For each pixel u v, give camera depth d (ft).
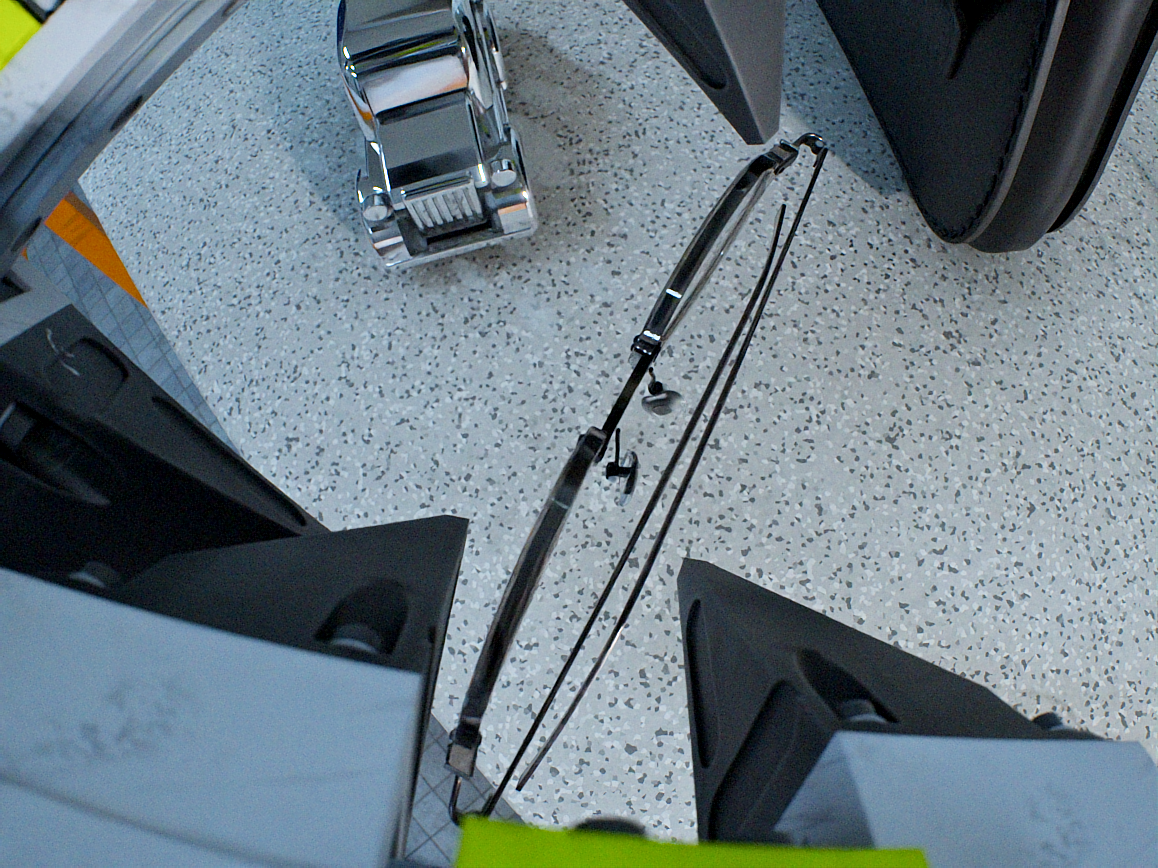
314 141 0.975
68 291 4.593
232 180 0.975
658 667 0.711
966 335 0.776
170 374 4.228
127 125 1.061
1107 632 0.658
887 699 0.251
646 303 0.832
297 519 0.359
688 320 0.820
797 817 0.216
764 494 0.751
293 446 0.830
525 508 0.776
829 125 0.883
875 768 0.195
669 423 0.786
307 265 0.907
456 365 0.836
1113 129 0.552
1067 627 0.667
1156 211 0.797
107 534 0.272
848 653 0.297
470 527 0.777
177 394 4.176
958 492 0.726
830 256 0.825
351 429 0.827
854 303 0.803
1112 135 0.557
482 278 0.867
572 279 0.852
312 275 0.901
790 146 0.456
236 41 1.085
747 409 0.780
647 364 0.402
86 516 0.262
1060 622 0.670
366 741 0.170
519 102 0.949
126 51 0.230
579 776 0.687
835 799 0.197
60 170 0.235
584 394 0.807
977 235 0.702
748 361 0.797
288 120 0.998
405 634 0.231
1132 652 0.647
